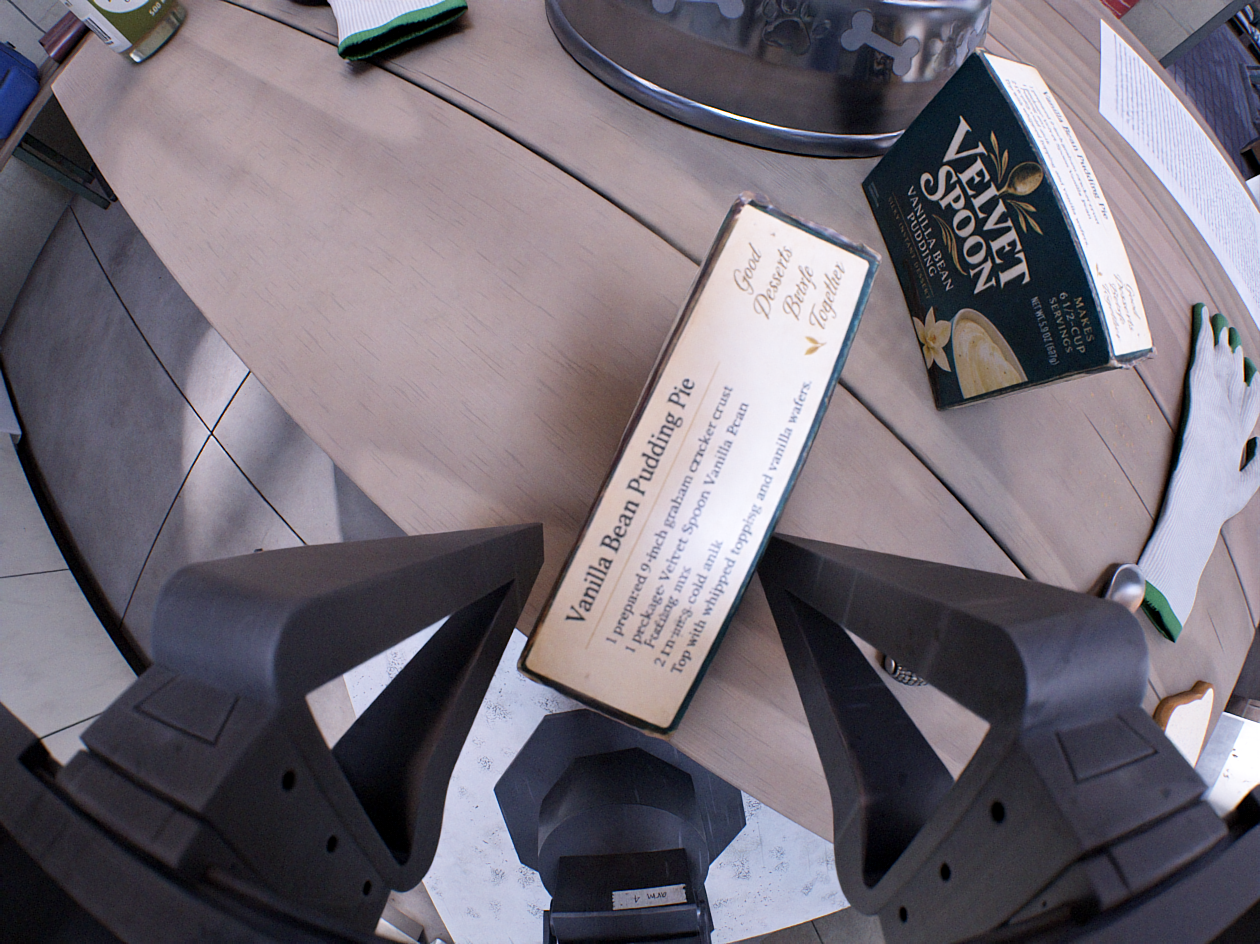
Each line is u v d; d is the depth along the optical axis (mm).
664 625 86
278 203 175
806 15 120
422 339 175
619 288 179
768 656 175
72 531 857
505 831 359
